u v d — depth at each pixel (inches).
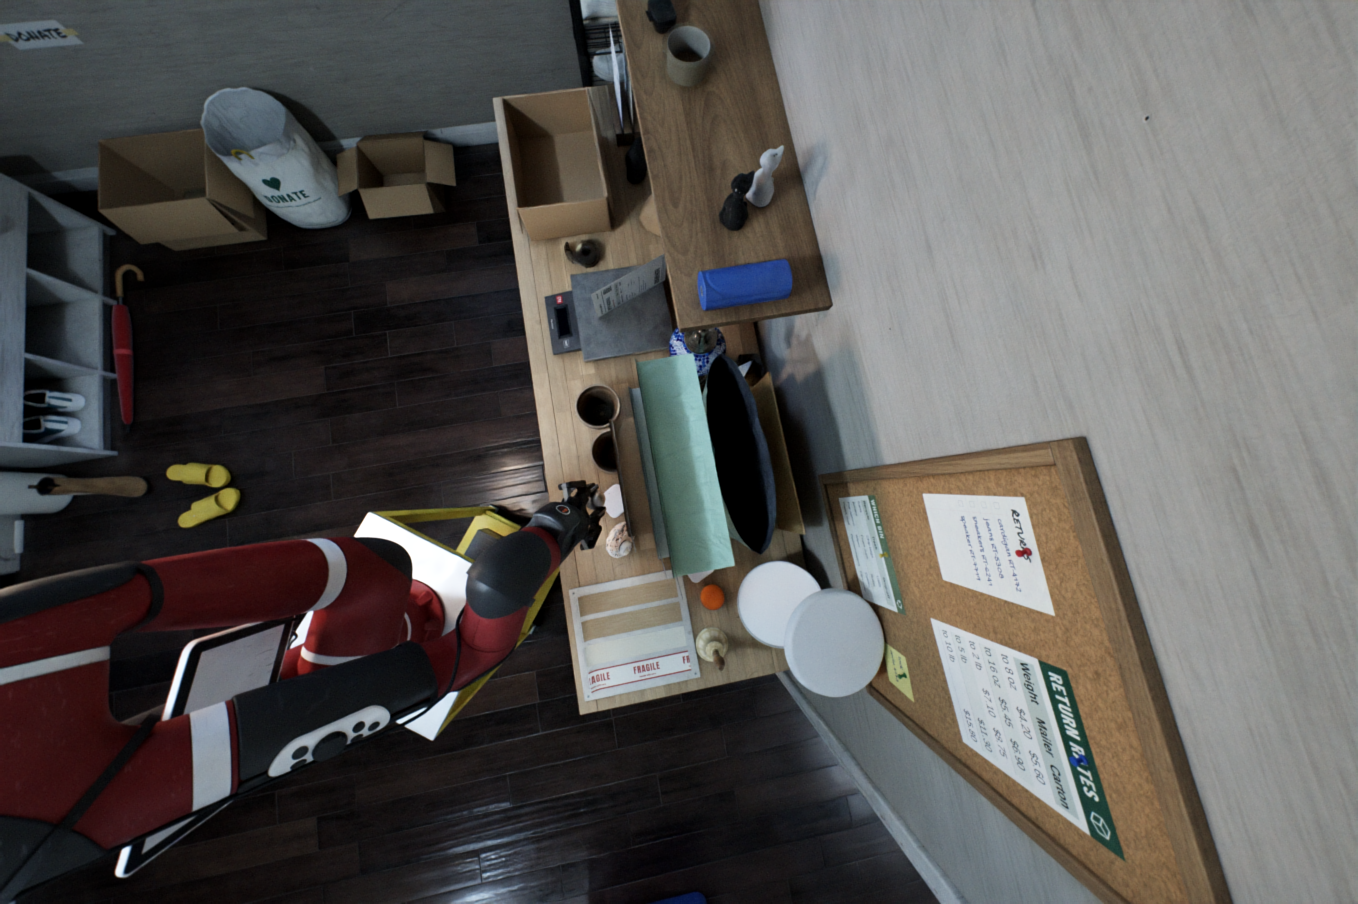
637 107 33.50
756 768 75.40
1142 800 15.32
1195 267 11.82
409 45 70.39
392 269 85.31
